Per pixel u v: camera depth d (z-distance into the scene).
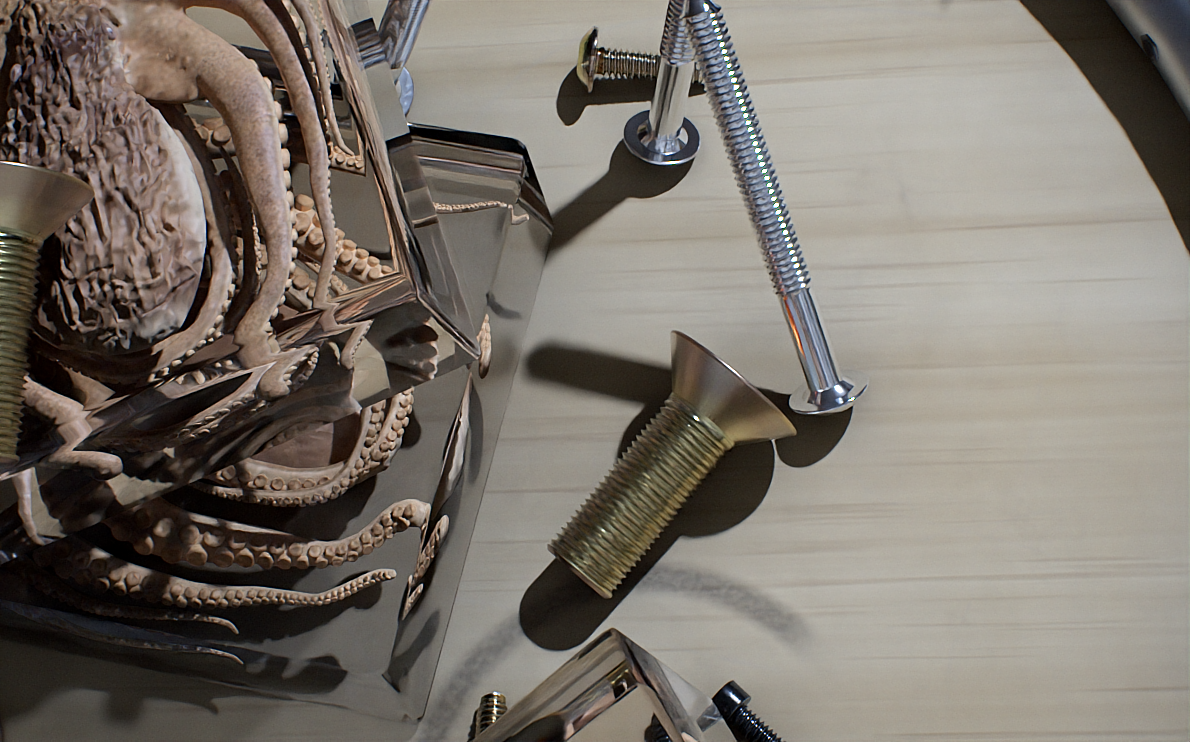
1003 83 0.471
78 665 0.445
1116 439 0.437
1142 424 0.438
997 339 0.449
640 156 0.466
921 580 0.431
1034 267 0.454
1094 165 0.461
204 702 0.439
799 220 0.465
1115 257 0.452
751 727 0.418
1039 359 0.446
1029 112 0.468
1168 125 0.463
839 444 0.444
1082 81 0.469
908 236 0.460
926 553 0.433
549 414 0.454
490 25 0.493
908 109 0.472
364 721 0.433
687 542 0.440
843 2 0.484
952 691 0.421
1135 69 0.469
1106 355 0.444
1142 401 0.440
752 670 0.428
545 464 0.450
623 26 0.489
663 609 0.435
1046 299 0.451
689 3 0.410
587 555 0.424
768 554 0.437
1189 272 0.449
